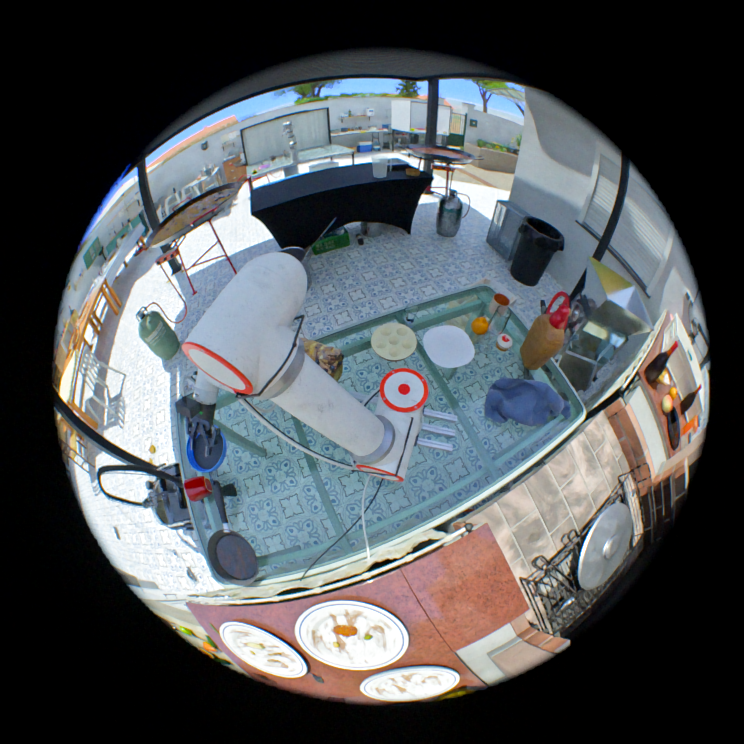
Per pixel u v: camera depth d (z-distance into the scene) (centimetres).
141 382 177.1
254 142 267.7
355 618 39.3
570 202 167.1
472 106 442.8
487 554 47.3
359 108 413.7
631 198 83.3
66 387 86.8
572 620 32.2
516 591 40.8
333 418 42.1
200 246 289.4
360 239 256.1
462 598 41.9
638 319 76.4
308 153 291.4
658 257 90.5
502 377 86.8
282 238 213.2
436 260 246.4
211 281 240.9
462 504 69.6
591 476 68.2
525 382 82.1
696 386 43.7
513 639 32.7
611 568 37.9
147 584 66.6
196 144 287.7
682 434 52.5
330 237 240.6
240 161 324.0
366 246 258.1
